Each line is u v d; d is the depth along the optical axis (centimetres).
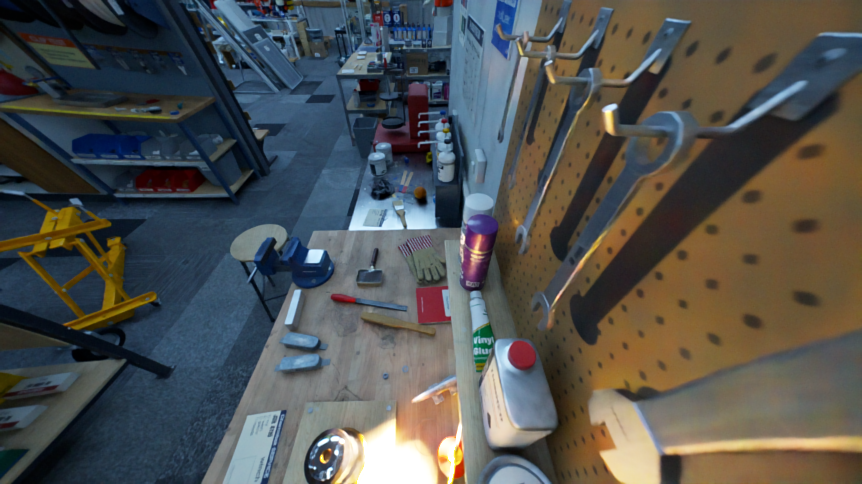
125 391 166.6
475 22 99.0
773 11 15.5
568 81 22.1
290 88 575.6
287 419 74.8
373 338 90.4
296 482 64.7
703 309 18.1
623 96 24.6
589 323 29.9
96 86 265.6
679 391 14.5
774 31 15.4
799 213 14.1
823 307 13.6
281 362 82.6
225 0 518.7
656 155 21.2
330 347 88.6
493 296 64.3
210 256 240.6
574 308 32.8
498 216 65.8
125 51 244.5
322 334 91.8
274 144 396.4
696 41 18.8
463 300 63.7
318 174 336.0
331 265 111.1
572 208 32.7
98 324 189.2
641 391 23.3
